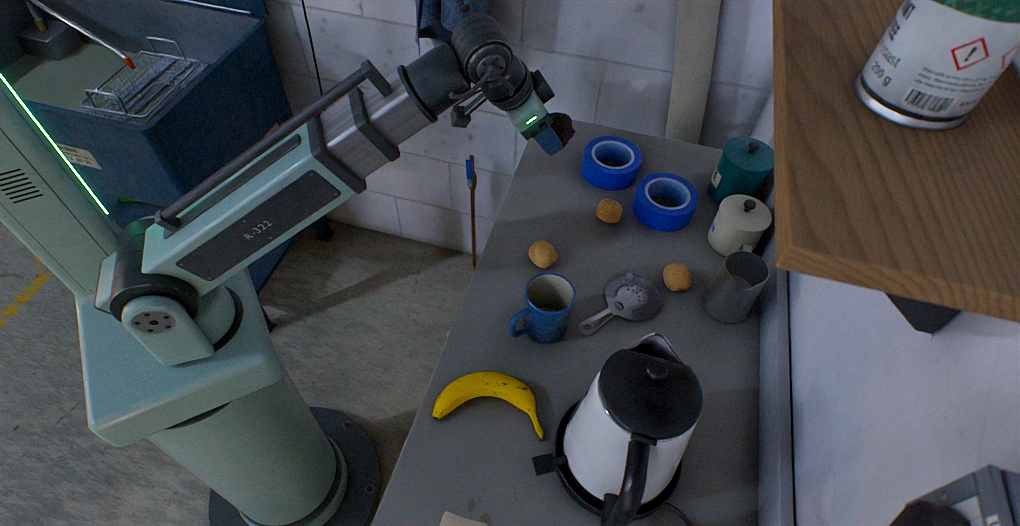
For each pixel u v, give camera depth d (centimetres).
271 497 127.9
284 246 195.3
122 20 168.1
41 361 186.5
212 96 141.7
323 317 199.9
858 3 55.1
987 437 42.3
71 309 199.2
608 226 107.4
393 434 174.5
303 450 127.2
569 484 75.5
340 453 159.9
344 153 72.9
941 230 36.7
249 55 151.4
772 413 79.3
